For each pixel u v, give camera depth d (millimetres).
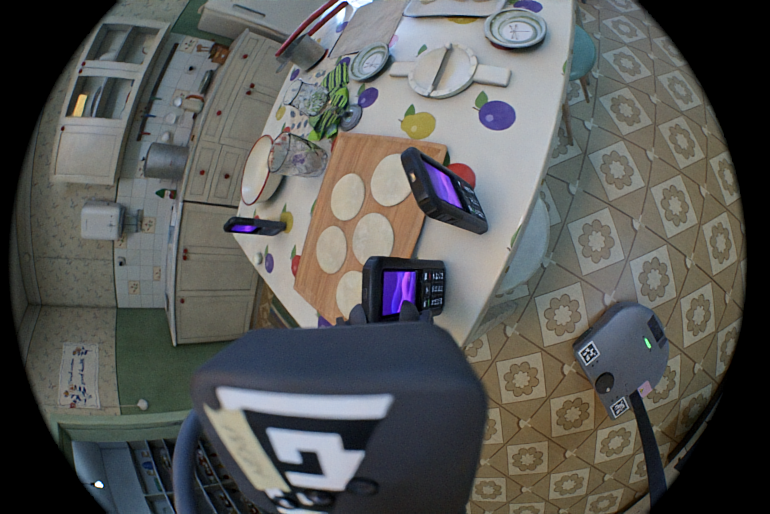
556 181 827
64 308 1036
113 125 878
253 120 1482
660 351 416
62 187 808
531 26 206
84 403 663
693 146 340
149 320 1759
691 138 338
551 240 850
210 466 2431
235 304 2050
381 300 227
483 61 273
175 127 1453
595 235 728
